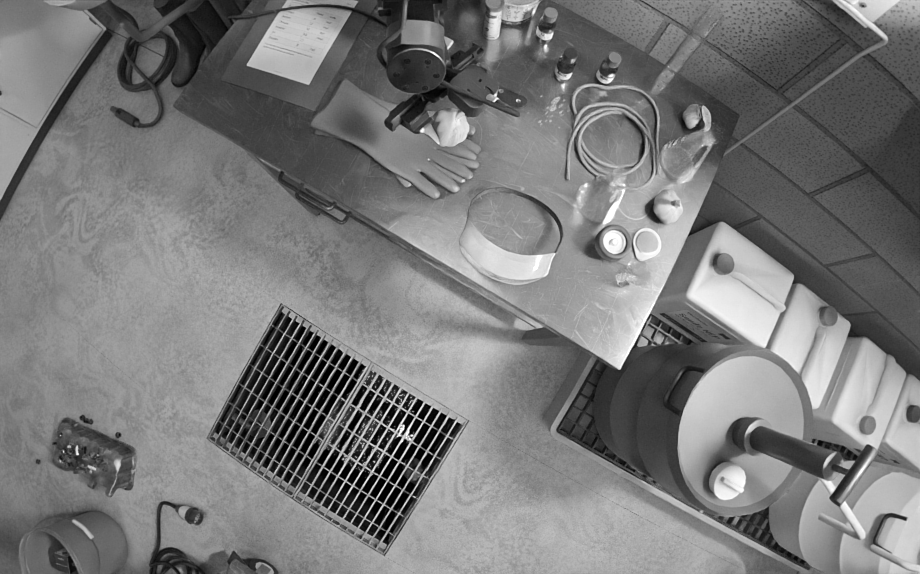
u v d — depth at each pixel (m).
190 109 0.844
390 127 0.580
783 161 0.899
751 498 0.896
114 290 1.715
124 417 1.670
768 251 1.259
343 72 0.850
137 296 1.713
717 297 1.165
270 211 1.744
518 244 0.821
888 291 1.003
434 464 1.772
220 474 1.654
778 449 0.767
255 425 1.811
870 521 0.970
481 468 1.663
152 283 1.718
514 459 1.666
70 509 1.630
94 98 1.794
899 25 0.463
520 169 0.833
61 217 1.743
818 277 1.191
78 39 1.633
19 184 1.759
